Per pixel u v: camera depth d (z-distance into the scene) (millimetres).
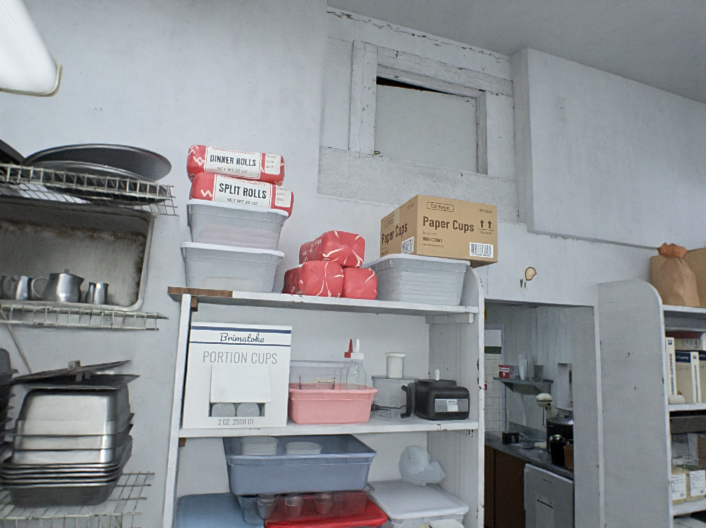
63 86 1478
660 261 2166
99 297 1296
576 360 2145
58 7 1506
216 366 1188
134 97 1548
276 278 1620
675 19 1691
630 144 2240
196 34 1651
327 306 1421
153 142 1548
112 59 1542
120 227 1428
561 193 2042
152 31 1600
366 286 1400
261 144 1672
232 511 1300
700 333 1873
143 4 1602
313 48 1797
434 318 1705
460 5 1809
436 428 1363
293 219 1671
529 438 4608
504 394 5236
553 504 3529
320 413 1282
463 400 1433
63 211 1324
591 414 2031
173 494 1113
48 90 1058
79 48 1511
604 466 1963
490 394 6437
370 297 1405
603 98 2224
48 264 1365
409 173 1909
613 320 1996
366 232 1758
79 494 1071
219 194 1280
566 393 4504
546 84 2110
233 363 1213
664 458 1707
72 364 1196
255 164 1341
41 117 1444
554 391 4514
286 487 1237
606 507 1929
